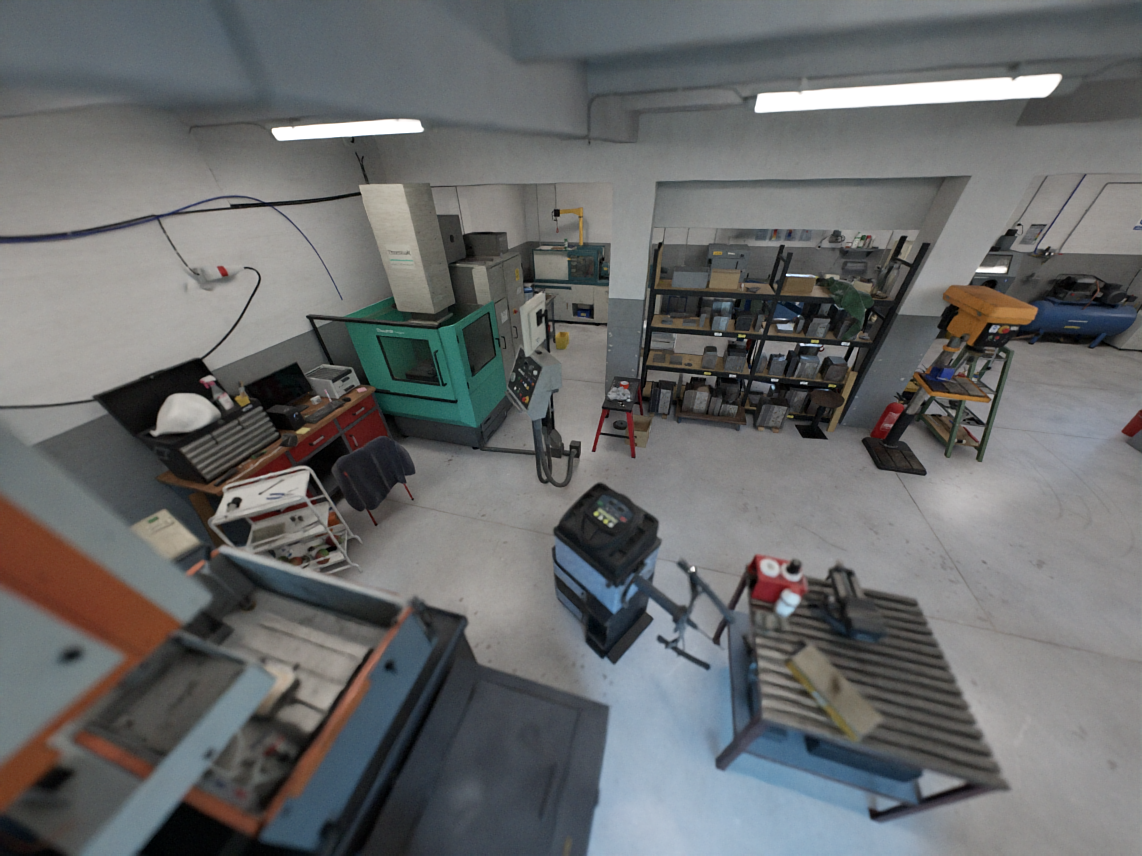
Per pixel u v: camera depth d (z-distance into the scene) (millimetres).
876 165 3051
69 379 2193
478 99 993
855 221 3661
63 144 2042
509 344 4436
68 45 356
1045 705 2125
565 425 4596
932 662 1542
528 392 2941
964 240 3178
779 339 4030
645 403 4991
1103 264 5880
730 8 946
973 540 3068
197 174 2610
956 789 1404
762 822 1769
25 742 798
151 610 975
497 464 4004
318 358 3727
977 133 2799
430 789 1355
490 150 3742
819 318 3852
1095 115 2165
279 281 3253
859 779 1591
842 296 3635
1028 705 2127
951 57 1472
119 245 2304
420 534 3242
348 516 3432
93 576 861
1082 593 2671
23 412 2052
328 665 1554
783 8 924
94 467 2347
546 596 2742
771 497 3519
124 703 1462
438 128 3750
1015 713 2097
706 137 3236
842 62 1555
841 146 3041
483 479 3811
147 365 2513
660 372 5749
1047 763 1919
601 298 7181
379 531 3279
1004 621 2520
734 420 4336
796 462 3929
